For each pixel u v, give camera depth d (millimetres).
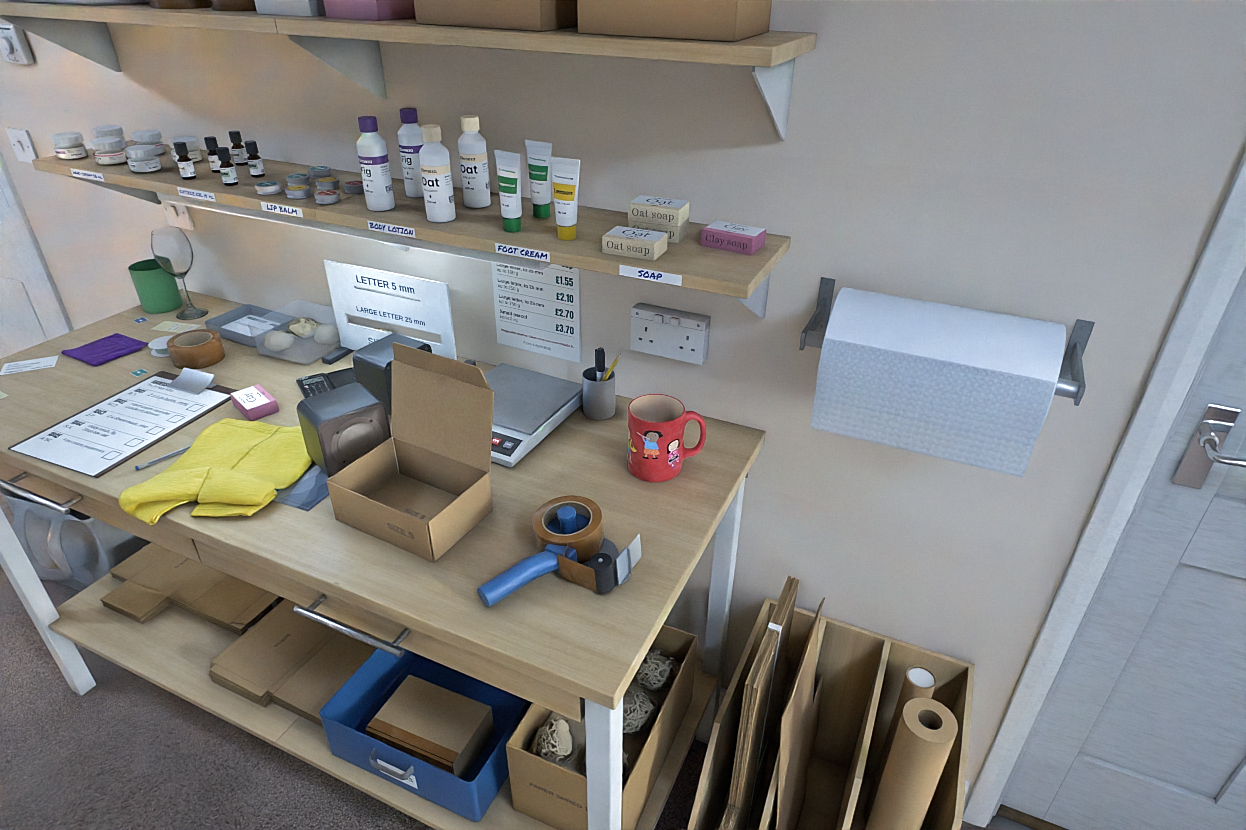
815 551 1524
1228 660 1341
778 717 1701
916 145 1095
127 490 1194
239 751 1812
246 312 1844
